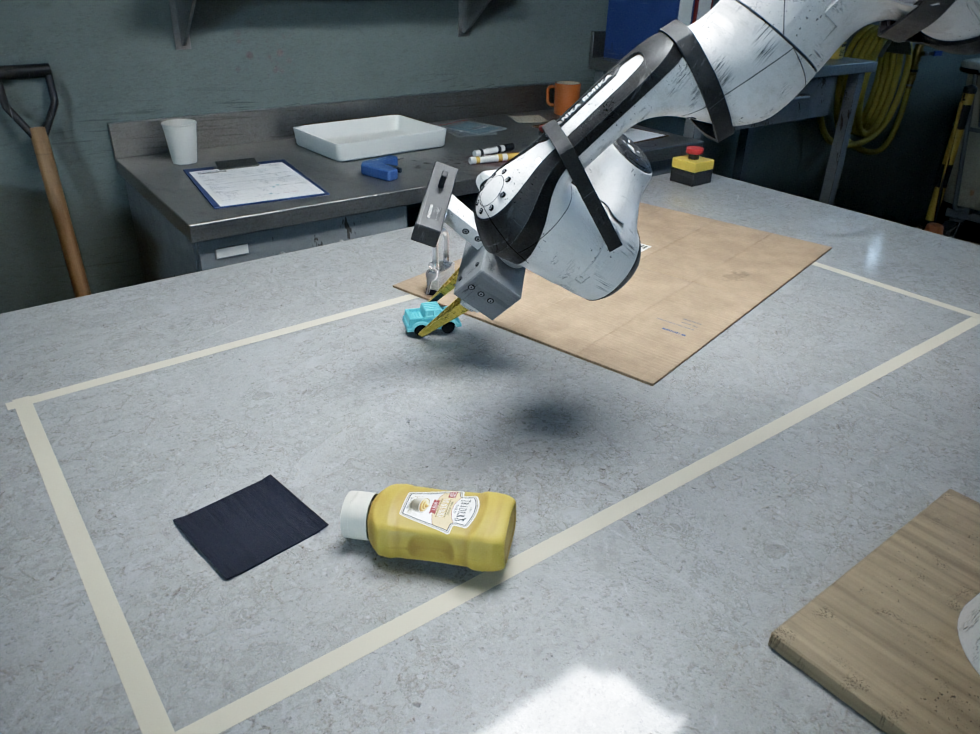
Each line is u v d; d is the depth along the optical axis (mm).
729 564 650
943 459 795
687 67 654
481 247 909
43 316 1056
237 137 1916
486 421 842
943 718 503
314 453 782
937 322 1101
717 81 654
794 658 554
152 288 1151
